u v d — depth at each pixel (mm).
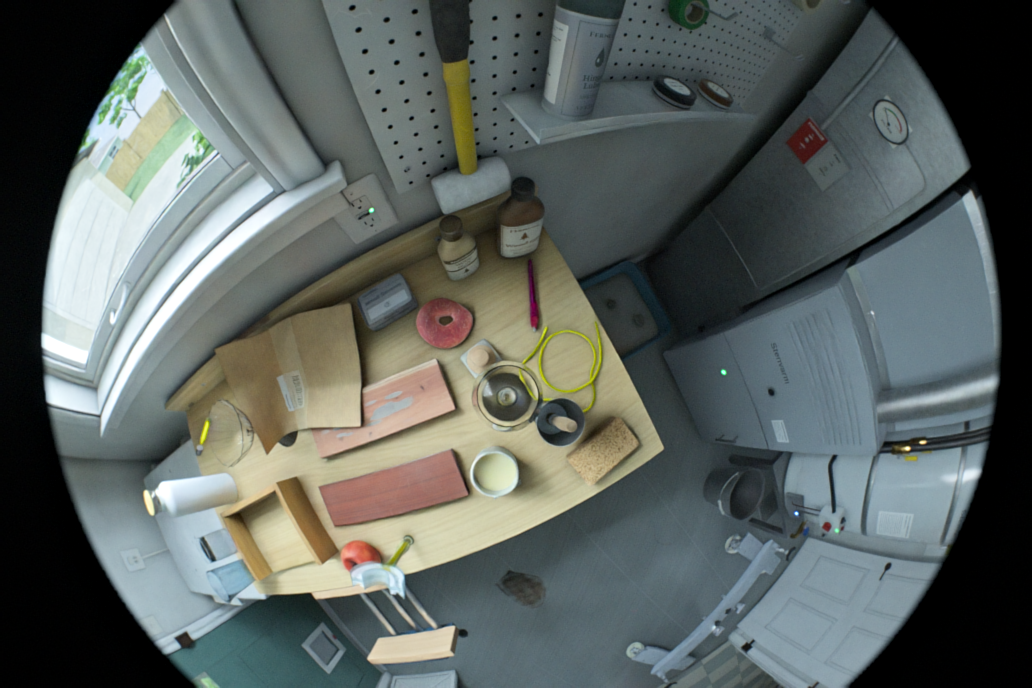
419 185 362
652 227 1110
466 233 426
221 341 383
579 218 751
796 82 346
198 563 303
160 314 203
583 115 266
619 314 1403
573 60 194
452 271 479
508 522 436
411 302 476
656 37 229
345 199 319
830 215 454
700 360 1110
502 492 406
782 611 794
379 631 967
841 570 625
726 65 287
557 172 515
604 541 1203
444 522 428
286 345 413
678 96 275
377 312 460
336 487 409
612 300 1405
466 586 1108
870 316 390
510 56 224
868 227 341
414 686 771
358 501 408
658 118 283
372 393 452
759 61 268
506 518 437
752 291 878
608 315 1393
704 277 1102
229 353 314
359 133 252
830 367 498
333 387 452
